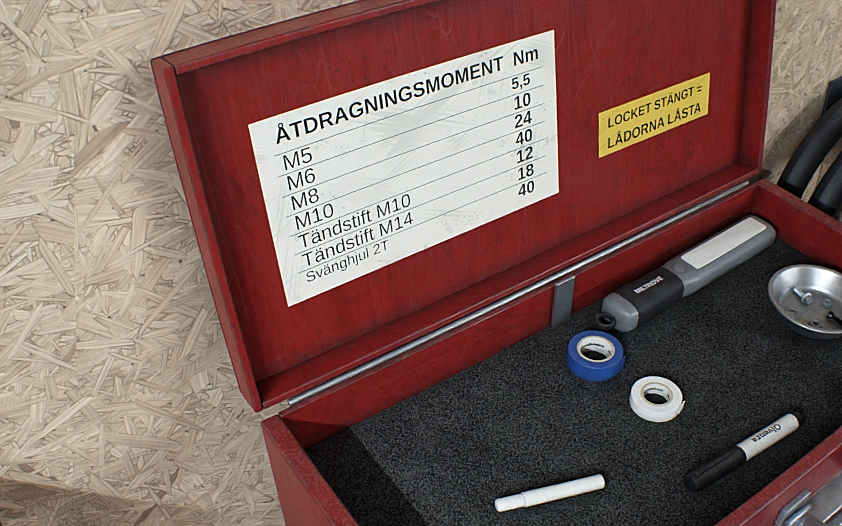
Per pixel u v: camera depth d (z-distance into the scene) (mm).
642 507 688
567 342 848
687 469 717
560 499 698
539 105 782
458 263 808
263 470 875
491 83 740
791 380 794
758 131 955
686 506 686
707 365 815
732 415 763
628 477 713
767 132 1097
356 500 704
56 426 691
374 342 765
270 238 681
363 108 679
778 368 807
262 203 664
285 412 714
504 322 821
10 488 696
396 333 774
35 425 678
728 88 931
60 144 568
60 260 614
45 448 696
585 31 777
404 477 722
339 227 714
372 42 659
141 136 601
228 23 593
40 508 727
